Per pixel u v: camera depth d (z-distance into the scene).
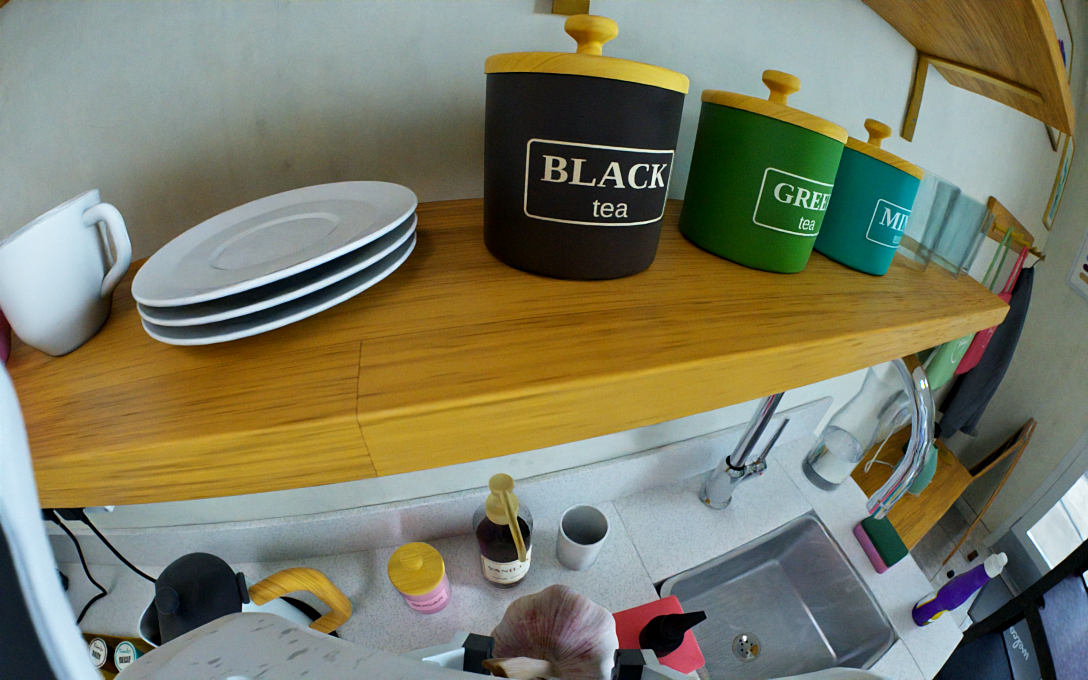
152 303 0.088
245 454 0.095
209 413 0.094
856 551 0.491
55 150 0.106
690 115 0.263
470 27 0.187
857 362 0.176
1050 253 0.852
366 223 0.146
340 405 0.103
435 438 0.114
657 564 0.491
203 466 0.091
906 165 0.177
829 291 0.195
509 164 0.145
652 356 0.130
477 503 0.470
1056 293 0.861
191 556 0.246
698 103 0.258
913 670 0.319
